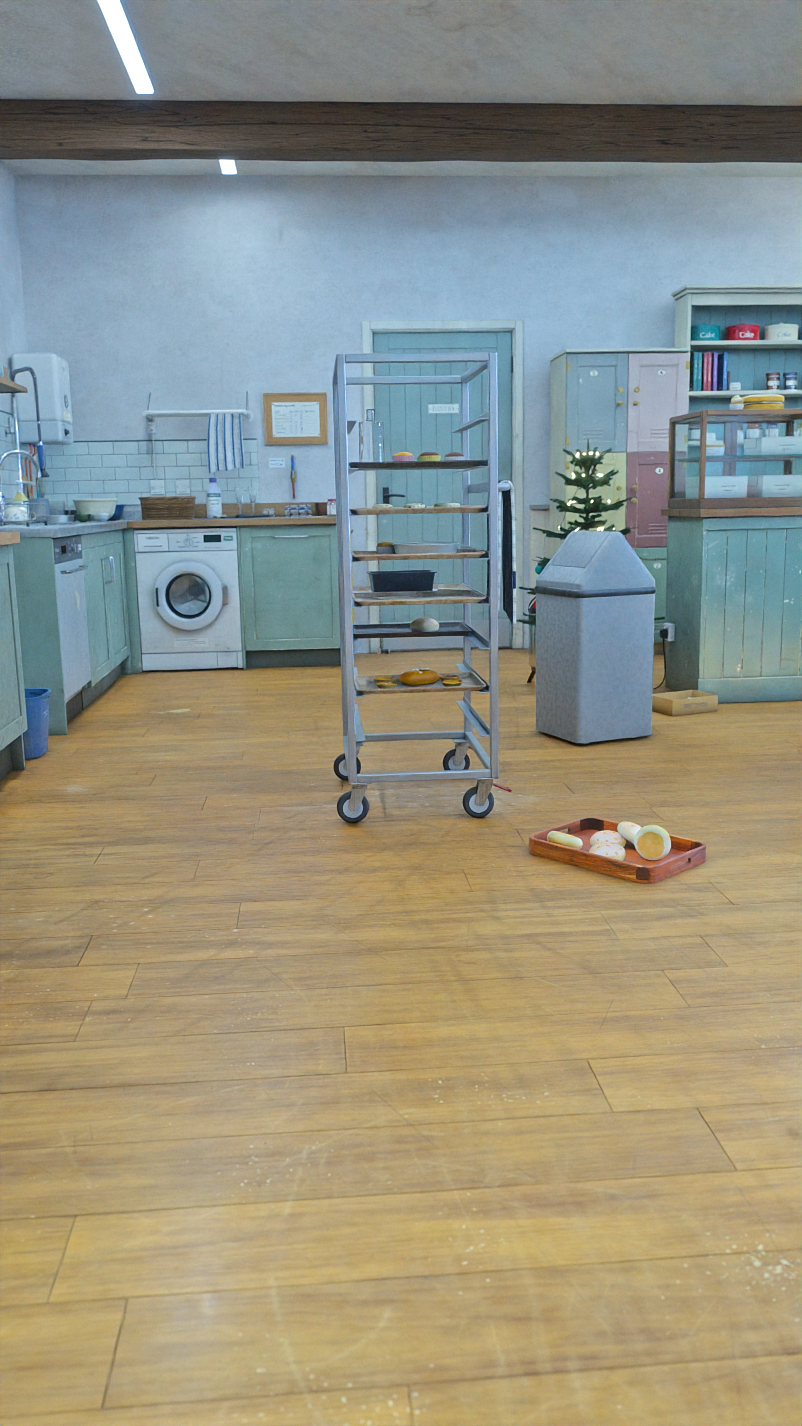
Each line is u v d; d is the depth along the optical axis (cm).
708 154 587.6
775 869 301.0
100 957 250.8
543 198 704.0
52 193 680.2
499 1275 145.5
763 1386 126.6
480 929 262.9
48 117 555.1
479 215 702.8
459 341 716.2
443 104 568.6
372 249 701.3
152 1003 227.1
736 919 266.0
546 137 575.8
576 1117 182.3
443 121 570.4
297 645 683.9
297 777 412.2
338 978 237.3
